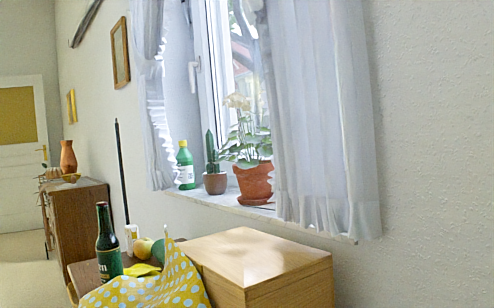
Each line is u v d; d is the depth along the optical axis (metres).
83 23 2.457
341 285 0.688
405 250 0.558
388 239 0.585
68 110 3.694
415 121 0.522
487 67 0.423
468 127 0.455
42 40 4.545
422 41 0.496
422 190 0.524
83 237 2.315
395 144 0.557
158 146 1.285
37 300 2.221
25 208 4.293
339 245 0.683
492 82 0.420
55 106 4.663
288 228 0.799
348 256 0.666
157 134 1.286
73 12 3.140
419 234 0.534
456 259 0.484
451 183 0.483
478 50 0.430
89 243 2.337
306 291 0.596
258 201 0.981
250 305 0.530
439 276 0.509
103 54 2.187
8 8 4.276
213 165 1.219
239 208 0.975
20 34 4.380
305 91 0.642
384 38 0.550
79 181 2.683
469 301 0.469
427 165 0.513
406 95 0.530
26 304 2.158
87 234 2.331
